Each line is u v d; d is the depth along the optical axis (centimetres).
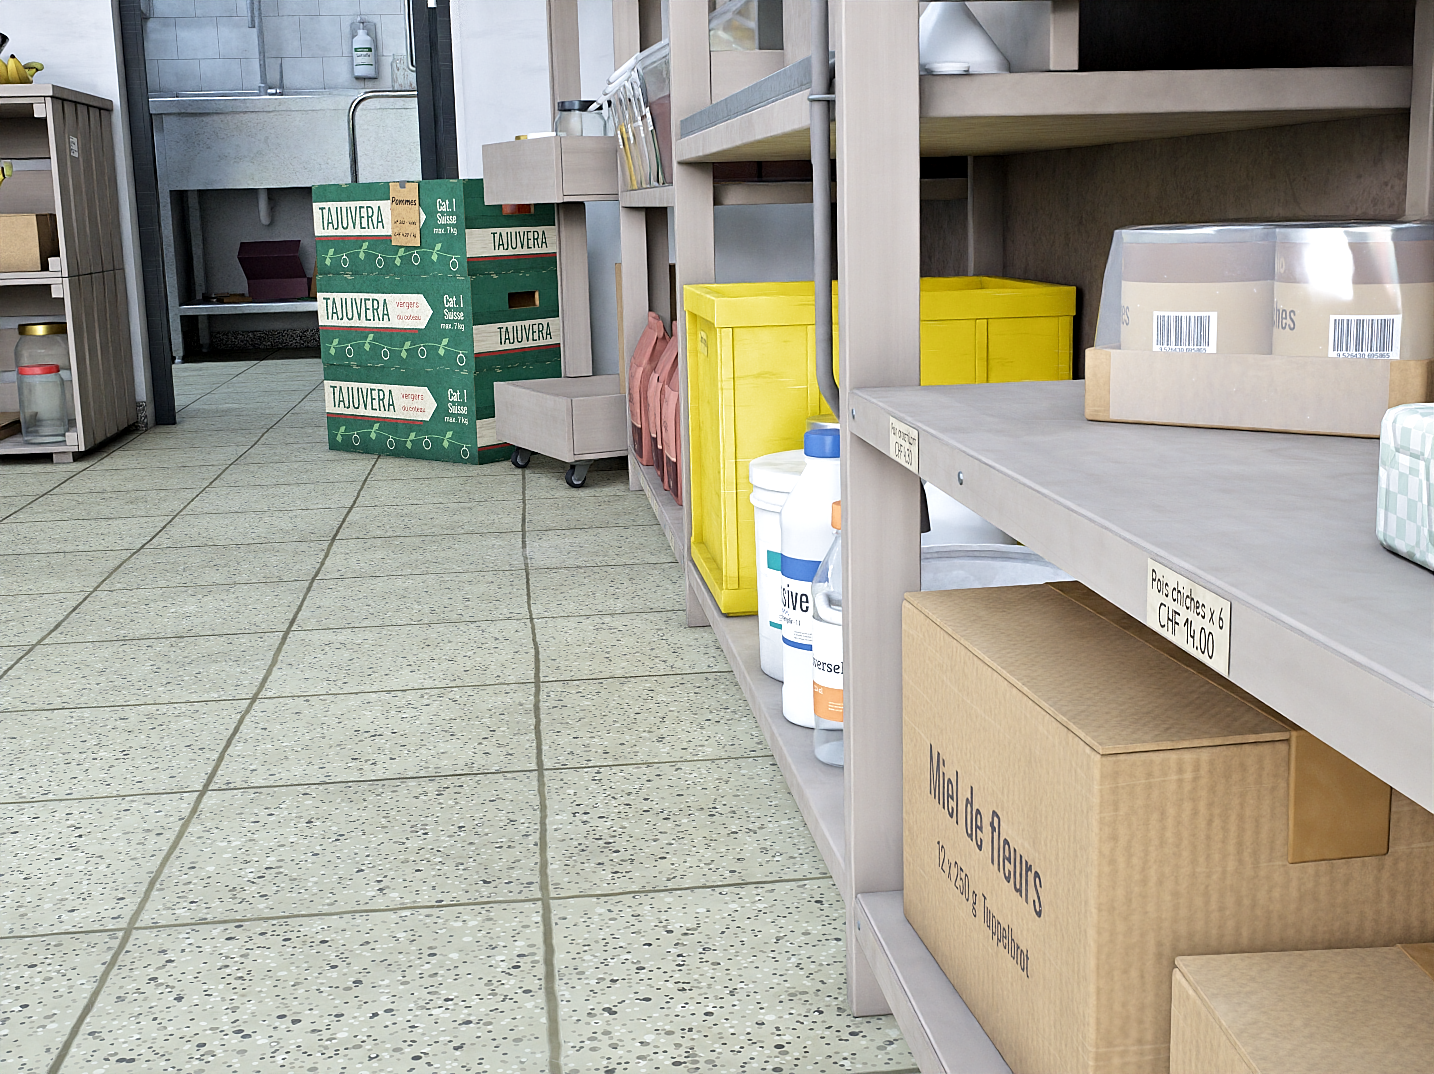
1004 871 83.4
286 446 381.8
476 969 117.1
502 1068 103.5
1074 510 60.8
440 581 239.3
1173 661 83.5
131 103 411.9
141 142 413.8
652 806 147.8
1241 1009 63.9
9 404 410.1
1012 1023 84.1
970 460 73.9
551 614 218.3
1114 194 166.8
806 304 173.2
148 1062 105.4
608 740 166.3
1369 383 74.9
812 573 137.4
